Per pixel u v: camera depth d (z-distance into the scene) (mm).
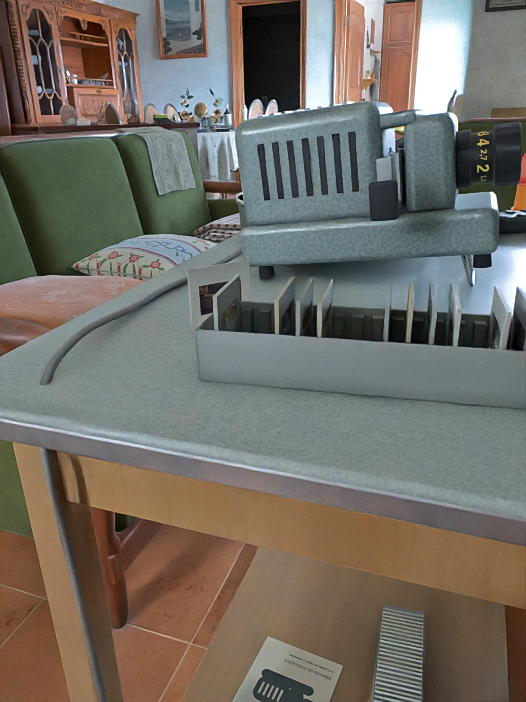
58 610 430
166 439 290
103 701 432
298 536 329
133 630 1077
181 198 2370
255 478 276
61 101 5488
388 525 305
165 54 6571
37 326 883
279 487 273
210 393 336
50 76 5522
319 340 322
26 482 385
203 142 4762
